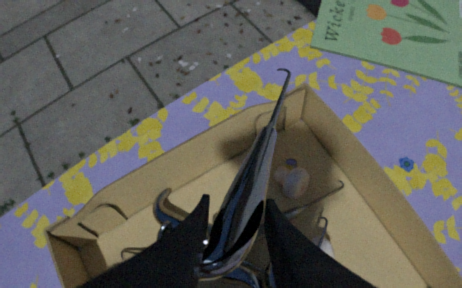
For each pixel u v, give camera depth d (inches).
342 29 19.84
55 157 54.04
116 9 66.96
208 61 61.46
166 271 3.71
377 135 17.45
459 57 19.30
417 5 20.92
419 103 18.27
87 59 61.86
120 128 56.13
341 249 15.13
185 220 5.31
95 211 13.59
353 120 17.77
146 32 64.29
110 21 65.63
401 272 14.74
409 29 20.03
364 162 14.57
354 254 15.05
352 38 19.58
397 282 14.57
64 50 62.84
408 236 14.17
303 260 4.32
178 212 15.70
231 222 6.29
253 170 7.17
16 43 63.89
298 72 18.88
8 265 14.65
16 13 67.39
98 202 13.57
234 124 15.03
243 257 6.24
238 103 18.07
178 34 64.01
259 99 18.17
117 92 58.82
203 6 67.01
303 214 15.73
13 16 67.05
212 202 15.90
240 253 6.13
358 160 14.90
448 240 15.39
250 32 64.24
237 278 12.50
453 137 17.50
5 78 60.45
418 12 20.66
